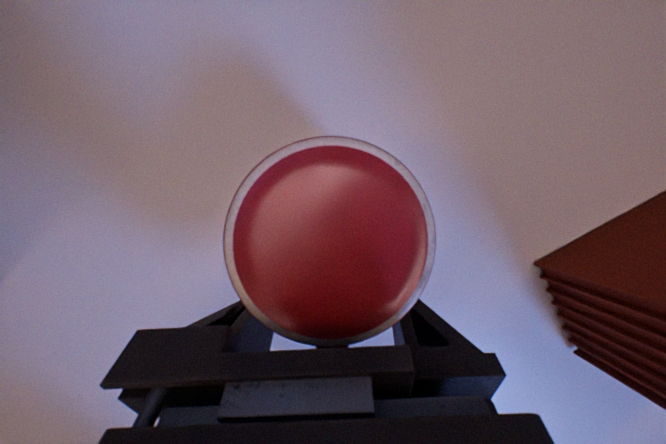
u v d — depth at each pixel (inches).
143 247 7.23
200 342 3.07
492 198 7.90
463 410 2.61
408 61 7.38
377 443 2.20
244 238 3.70
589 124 7.95
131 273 7.26
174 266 7.33
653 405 8.94
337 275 3.87
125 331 7.37
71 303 7.20
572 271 6.96
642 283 5.64
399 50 7.34
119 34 6.76
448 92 7.54
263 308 3.77
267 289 3.80
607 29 7.75
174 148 7.08
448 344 3.90
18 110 6.72
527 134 7.82
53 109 6.78
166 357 2.95
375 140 7.49
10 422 7.33
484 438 2.18
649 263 6.02
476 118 7.66
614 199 8.21
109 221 7.10
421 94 7.48
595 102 7.91
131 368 2.87
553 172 7.98
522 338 8.35
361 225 3.84
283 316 3.83
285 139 7.29
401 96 7.44
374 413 2.64
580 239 8.05
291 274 3.81
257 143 7.24
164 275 7.33
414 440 2.20
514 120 7.76
